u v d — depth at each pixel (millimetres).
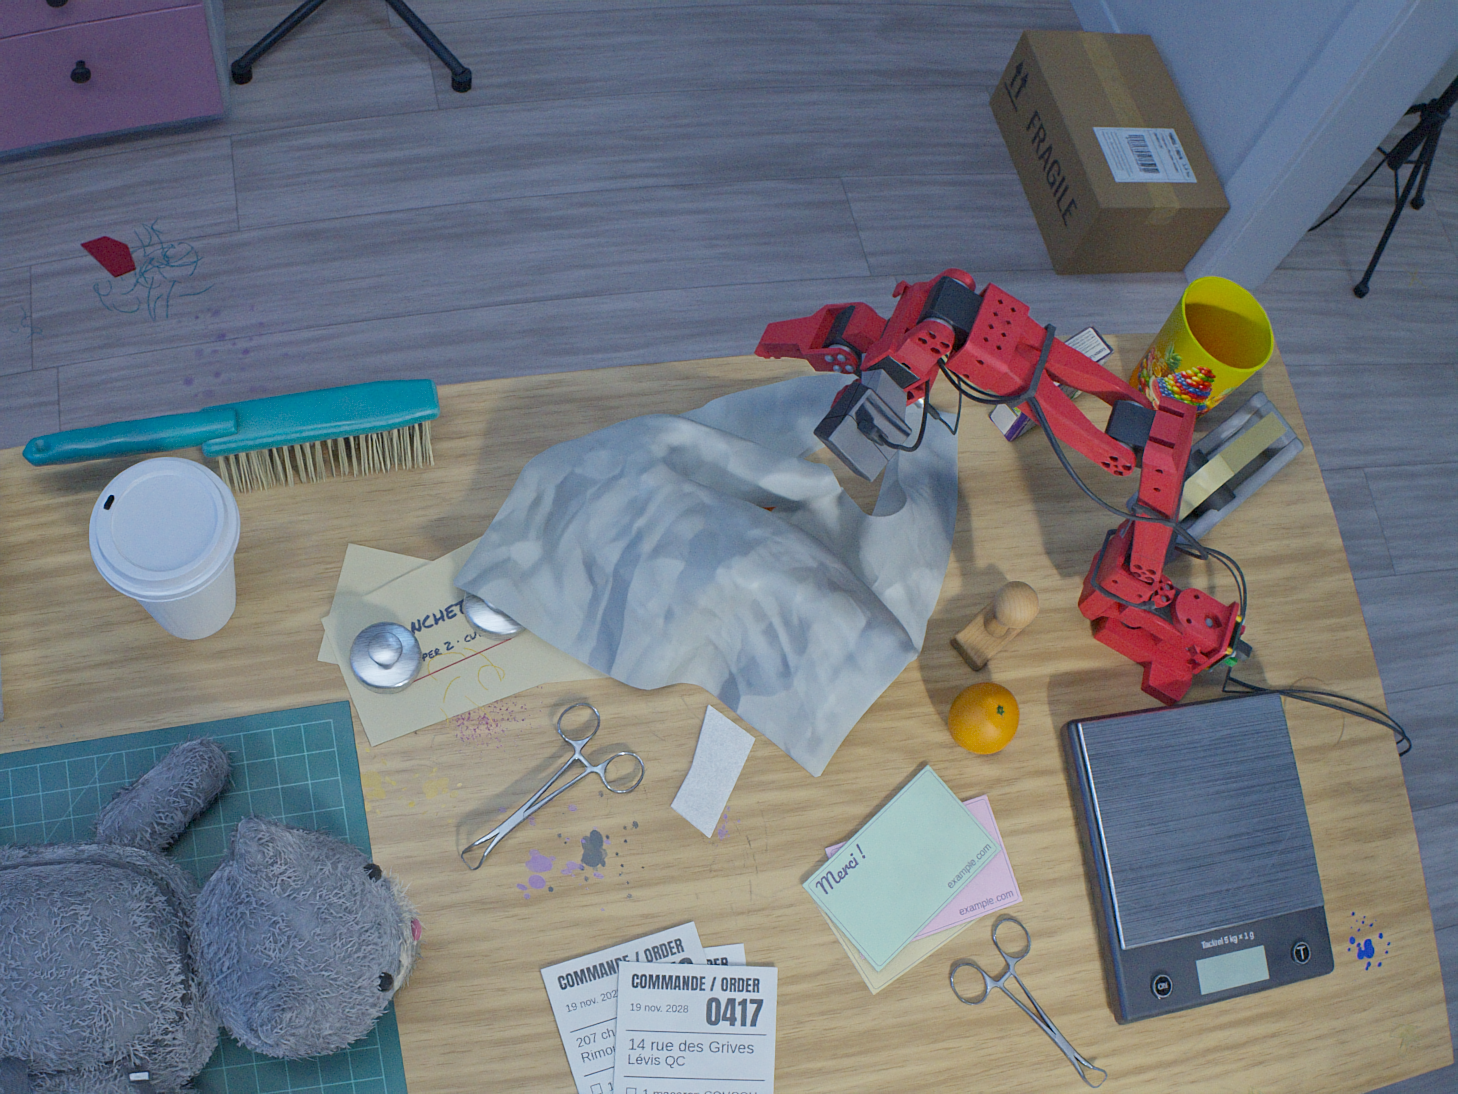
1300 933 968
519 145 2182
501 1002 989
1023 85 2076
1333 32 1591
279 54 2230
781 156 2181
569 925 1001
